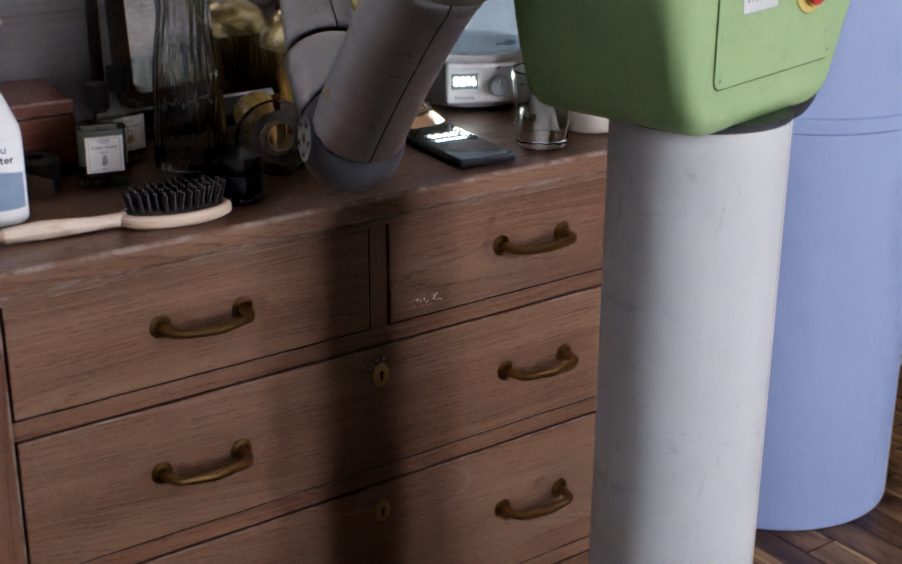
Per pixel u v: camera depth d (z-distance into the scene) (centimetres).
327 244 149.9
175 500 148.1
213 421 148.0
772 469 252.3
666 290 117.4
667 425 121.4
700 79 106.1
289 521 157.7
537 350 172.4
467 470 171.3
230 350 146.7
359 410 158.9
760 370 122.2
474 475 172.3
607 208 121.2
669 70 105.5
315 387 154.4
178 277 140.7
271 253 146.2
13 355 132.9
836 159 232.2
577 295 173.6
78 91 176.7
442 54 112.2
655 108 109.2
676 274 116.7
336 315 153.3
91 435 140.1
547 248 163.2
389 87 114.7
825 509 255.8
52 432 138.3
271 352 149.8
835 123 229.3
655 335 119.2
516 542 180.0
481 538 176.1
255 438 151.8
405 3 105.5
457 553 174.4
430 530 170.6
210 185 143.5
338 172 125.0
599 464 128.5
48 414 137.0
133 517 145.7
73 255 132.9
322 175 126.1
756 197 115.0
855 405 250.2
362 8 110.9
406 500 167.0
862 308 243.4
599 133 174.1
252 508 154.5
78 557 143.3
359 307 154.8
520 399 173.1
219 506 151.6
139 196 138.4
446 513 171.4
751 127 112.5
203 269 142.1
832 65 226.8
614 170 118.6
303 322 151.0
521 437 175.2
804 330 242.7
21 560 139.4
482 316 166.4
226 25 174.8
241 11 175.7
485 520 175.6
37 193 149.0
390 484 164.8
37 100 155.4
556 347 174.1
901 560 247.5
